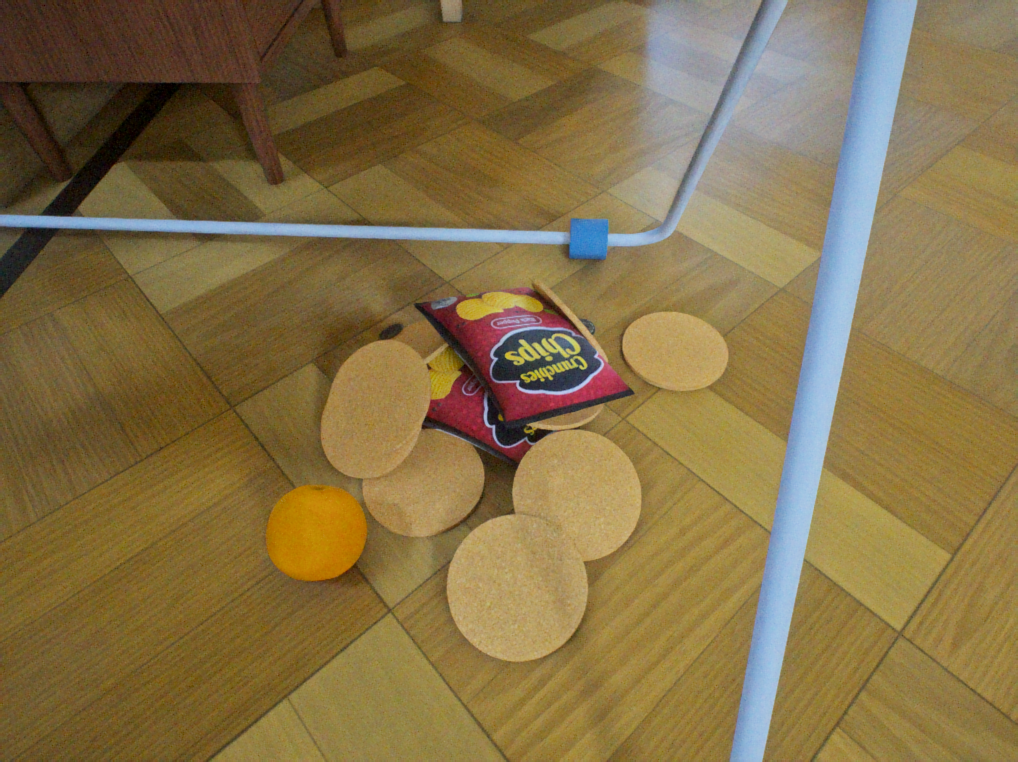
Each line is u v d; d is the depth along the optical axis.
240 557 0.483
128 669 0.431
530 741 0.398
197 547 0.489
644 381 0.588
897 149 0.841
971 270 0.680
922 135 0.863
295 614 0.454
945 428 0.547
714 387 0.582
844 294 0.212
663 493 0.511
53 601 0.464
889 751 0.390
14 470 0.539
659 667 0.425
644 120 0.906
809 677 0.419
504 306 0.536
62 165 0.821
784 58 1.028
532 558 0.457
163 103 0.971
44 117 0.853
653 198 0.780
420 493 0.510
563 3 1.203
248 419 0.569
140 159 0.865
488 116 0.923
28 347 0.634
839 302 0.214
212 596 0.463
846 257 0.209
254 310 0.663
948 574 0.463
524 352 0.490
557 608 0.440
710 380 0.580
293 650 0.437
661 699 0.412
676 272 0.688
